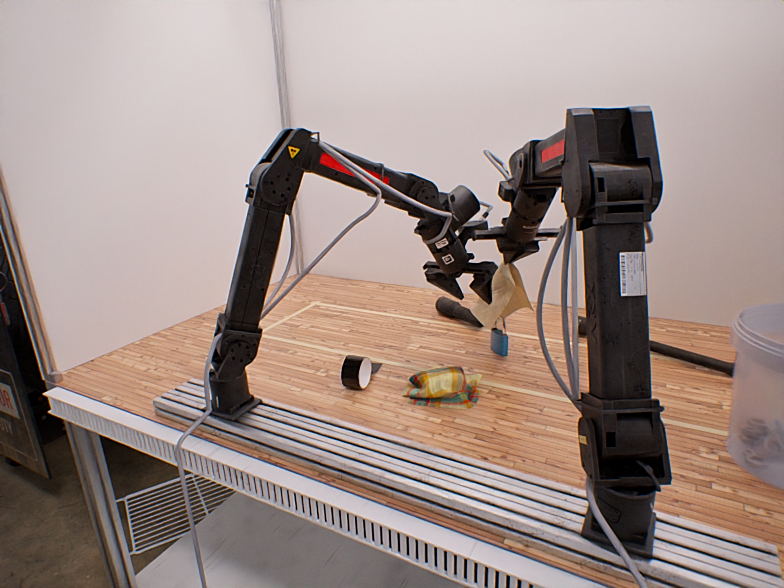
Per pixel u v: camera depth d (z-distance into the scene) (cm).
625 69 111.5
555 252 62.3
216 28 132.7
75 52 103.7
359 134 148.1
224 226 143.5
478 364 104.5
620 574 55.0
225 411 83.8
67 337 109.6
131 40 113.5
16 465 215.1
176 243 130.5
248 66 143.7
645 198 53.8
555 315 127.8
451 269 95.8
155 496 192.7
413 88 136.1
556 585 55.2
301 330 125.9
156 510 185.8
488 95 127.2
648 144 54.8
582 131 55.4
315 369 105.6
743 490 67.1
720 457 73.5
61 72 101.9
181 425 87.8
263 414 84.3
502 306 102.5
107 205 113.5
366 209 154.6
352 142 150.1
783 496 65.7
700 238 114.1
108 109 111.0
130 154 116.7
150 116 119.8
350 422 86.4
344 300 145.7
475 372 101.3
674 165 112.3
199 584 127.7
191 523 82.2
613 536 53.9
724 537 56.2
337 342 118.1
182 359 113.1
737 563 53.3
